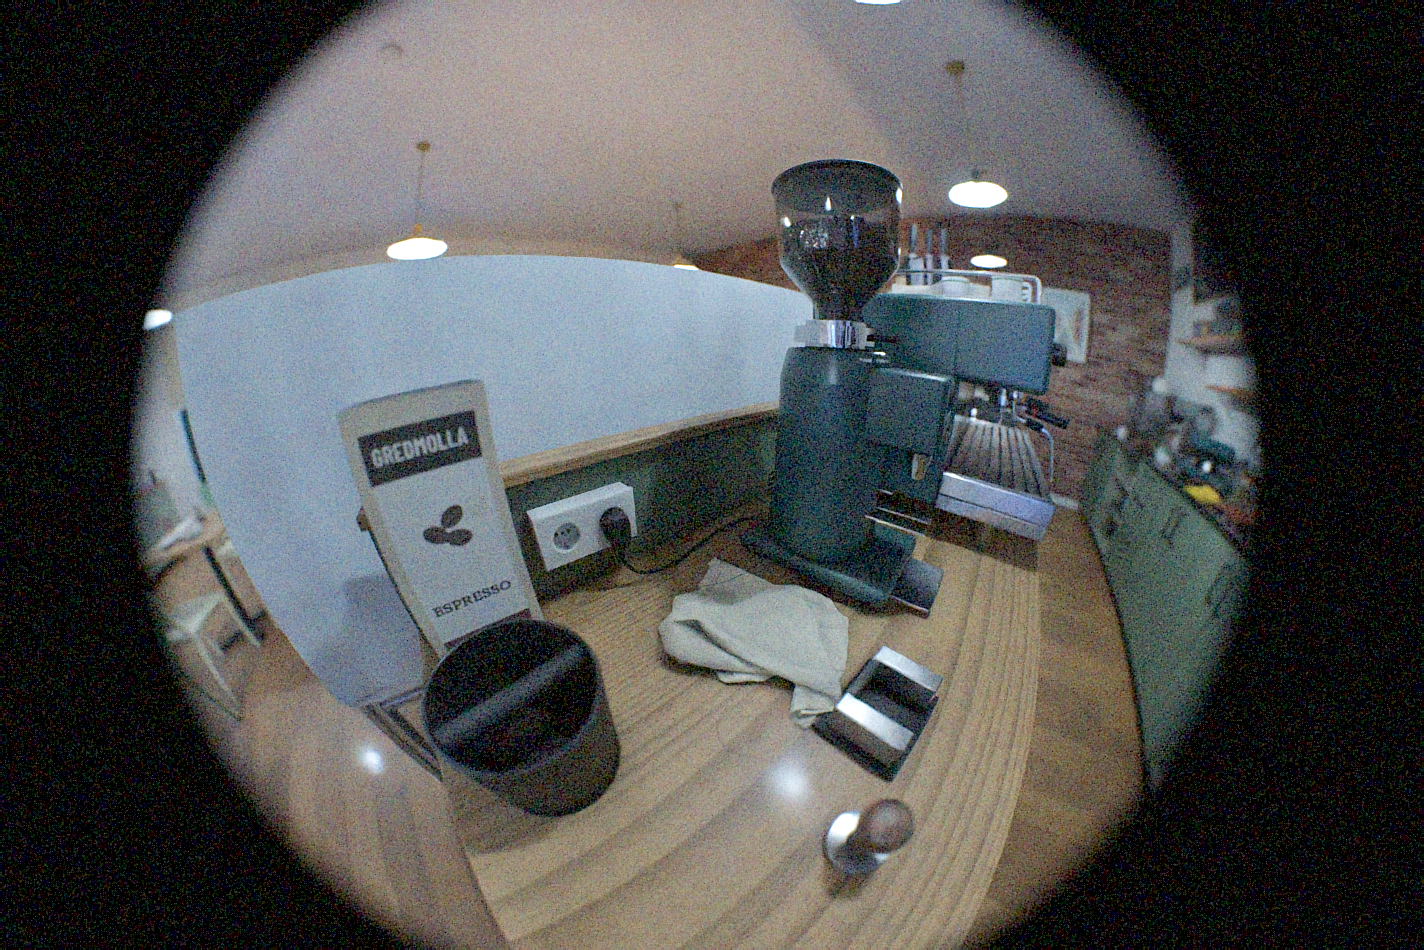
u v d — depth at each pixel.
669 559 0.560
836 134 1.558
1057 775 0.468
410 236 1.304
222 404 0.162
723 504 0.693
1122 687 0.599
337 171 0.985
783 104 1.319
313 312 0.232
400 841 0.399
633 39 0.807
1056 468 2.241
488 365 0.422
